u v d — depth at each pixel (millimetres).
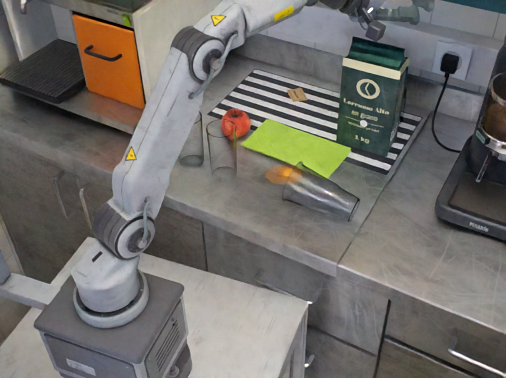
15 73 1666
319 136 1551
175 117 929
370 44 1358
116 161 1490
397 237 1295
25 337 1267
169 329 1072
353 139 1498
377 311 1313
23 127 1596
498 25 1421
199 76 914
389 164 1467
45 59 1715
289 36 1732
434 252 1263
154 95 923
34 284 1093
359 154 1496
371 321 1343
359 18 1095
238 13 921
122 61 1499
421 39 1478
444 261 1245
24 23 1681
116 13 1426
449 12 1461
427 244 1280
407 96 1638
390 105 1390
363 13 1049
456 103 1577
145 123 929
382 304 1291
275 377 1193
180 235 1523
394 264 1241
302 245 1282
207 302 1326
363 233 1305
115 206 979
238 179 1436
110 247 972
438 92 1584
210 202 1381
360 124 1458
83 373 1083
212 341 1254
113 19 1443
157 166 952
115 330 1018
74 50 1784
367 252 1266
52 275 2057
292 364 1442
